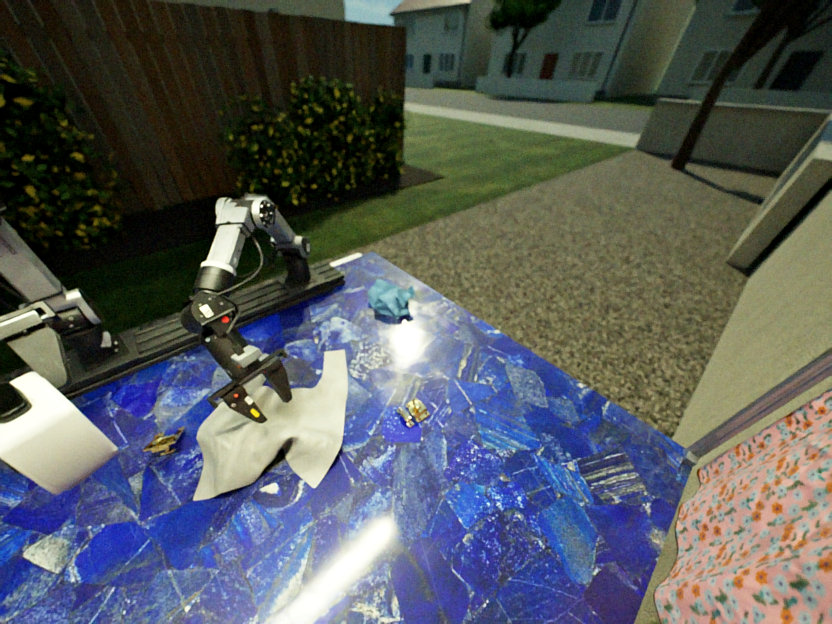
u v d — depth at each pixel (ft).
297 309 3.125
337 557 1.563
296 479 1.852
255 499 1.764
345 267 3.782
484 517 1.712
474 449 2.015
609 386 5.456
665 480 1.883
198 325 1.602
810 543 0.998
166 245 9.219
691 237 10.378
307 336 2.819
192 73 10.136
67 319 2.080
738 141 18.018
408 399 2.307
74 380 2.213
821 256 4.479
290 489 1.808
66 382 1.111
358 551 1.584
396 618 1.395
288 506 1.739
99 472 1.865
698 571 1.352
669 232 10.667
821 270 4.096
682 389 5.431
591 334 6.514
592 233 10.497
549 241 9.960
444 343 2.778
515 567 1.544
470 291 7.681
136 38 8.989
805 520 1.077
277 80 11.761
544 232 10.496
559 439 2.079
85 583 1.470
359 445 2.023
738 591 1.094
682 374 5.699
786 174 12.647
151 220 10.627
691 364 5.896
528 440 2.070
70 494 1.768
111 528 1.644
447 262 8.791
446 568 1.536
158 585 1.469
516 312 7.055
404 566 1.540
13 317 1.068
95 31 8.456
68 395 2.226
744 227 11.117
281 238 2.696
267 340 2.770
